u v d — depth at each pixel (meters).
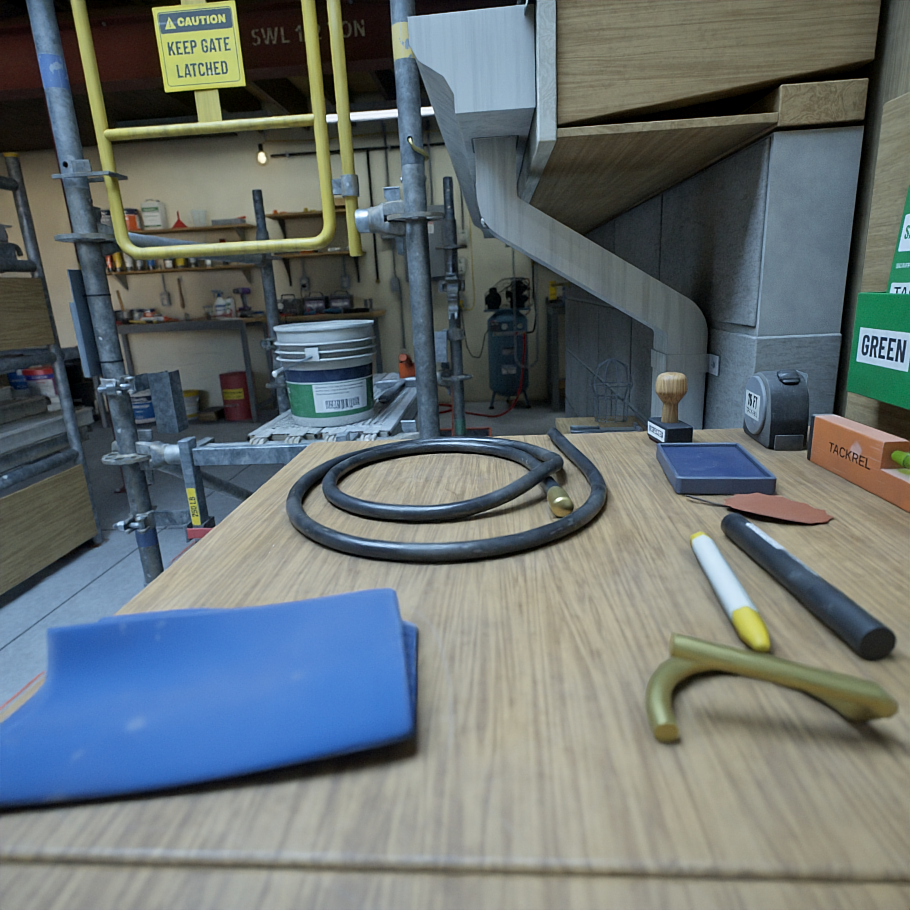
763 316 0.655
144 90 3.999
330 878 0.168
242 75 1.205
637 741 0.212
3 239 2.387
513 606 0.304
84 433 2.774
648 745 0.210
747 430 0.596
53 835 0.186
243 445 1.353
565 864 0.169
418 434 1.374
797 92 0.593
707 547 0.333
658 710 0.213
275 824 0.186
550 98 0.605
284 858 0.175
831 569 0.325
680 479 0.442
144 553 1.487
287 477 0.539
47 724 0.216
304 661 0.239
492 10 0.603
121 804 0.197
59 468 4.134
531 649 0.268
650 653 0.261
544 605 0.304
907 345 0.474
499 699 0.237
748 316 0.674
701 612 0.290
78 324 1.319
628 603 0.301
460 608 0.305
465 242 5.305
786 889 0.158
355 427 1.474
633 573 0.332
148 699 0.232
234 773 0.199
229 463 1.348
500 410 5.265
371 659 0.232
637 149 0.696
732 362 0.724
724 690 0.235
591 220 1.511
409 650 0.265
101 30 2.944
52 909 0.163
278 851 0.177
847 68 0.599
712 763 0.200
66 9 2.857
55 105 1.226
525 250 0.779
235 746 0.205
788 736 0.210
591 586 0.320
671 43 0.591
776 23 0.580
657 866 0.167
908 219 0.502
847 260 0.634
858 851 0.168
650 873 0.166
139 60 2.968
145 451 1.420
